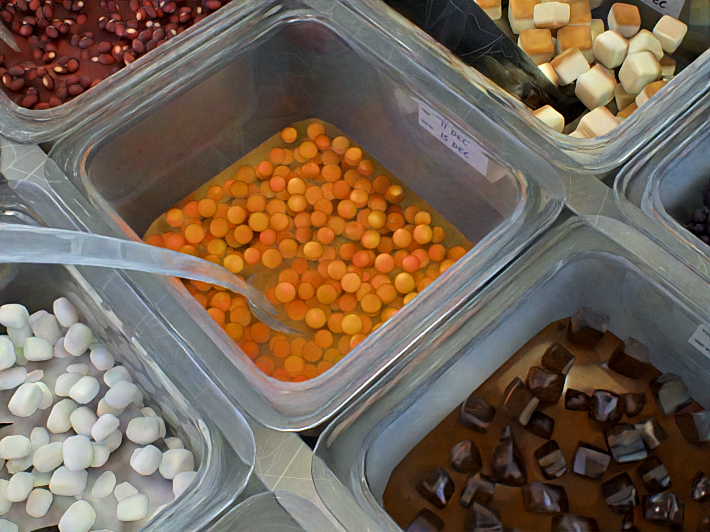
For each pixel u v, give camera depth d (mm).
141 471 318
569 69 397
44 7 409
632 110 408
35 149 346
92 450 327
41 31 415
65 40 411
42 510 323
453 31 314
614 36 411
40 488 330
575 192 327
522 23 424
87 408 341
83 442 323
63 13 421
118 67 396
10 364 346
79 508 309
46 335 363
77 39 408
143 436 336
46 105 385
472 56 332
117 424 329
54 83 390
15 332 358
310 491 269
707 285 304
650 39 404
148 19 412
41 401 347
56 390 346
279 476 271
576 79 438
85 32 410
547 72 397
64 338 366
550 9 408
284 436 278
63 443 323
